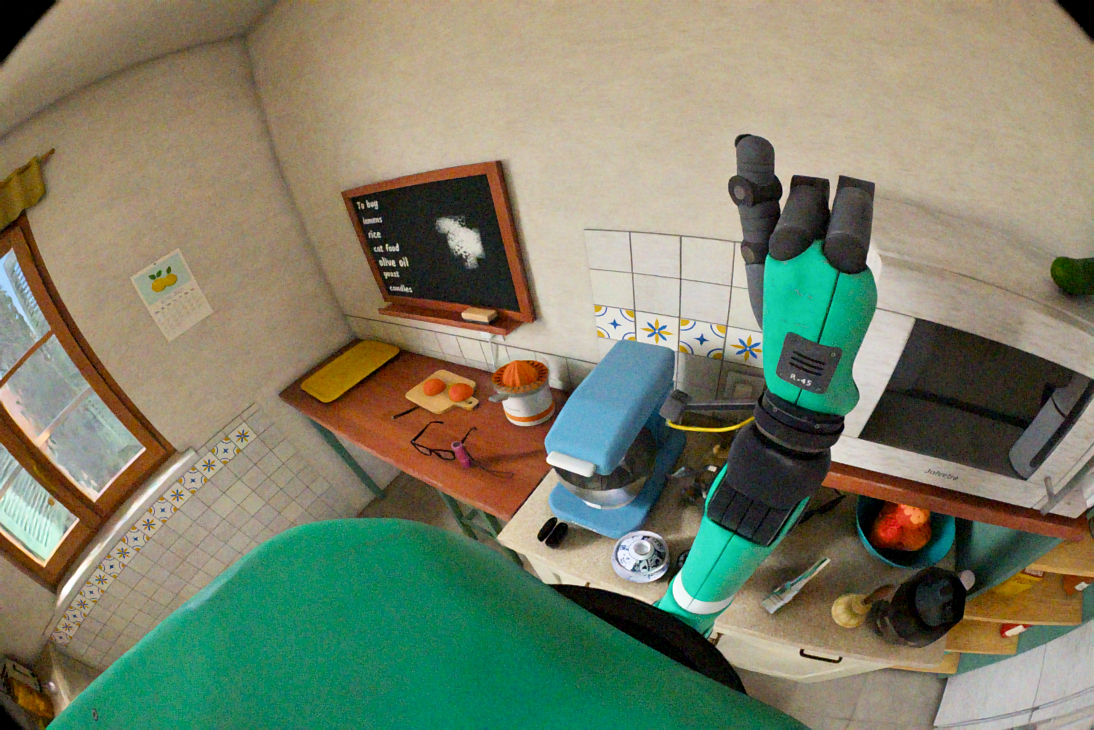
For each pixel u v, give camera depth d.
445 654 0.065
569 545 0.774
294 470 1.534
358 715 0.052
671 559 0.712
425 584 0.079
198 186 0.860
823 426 0.216
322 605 0.075
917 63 0.239
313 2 0.511
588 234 0.773
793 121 0.432
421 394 1.234
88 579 0.627
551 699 0.056
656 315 0.834
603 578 0.702
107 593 0.692
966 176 0.318
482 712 0.054
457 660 0.064
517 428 1.077
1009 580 0.402
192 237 0.920
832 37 0.288
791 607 0.573
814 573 0.537
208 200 0.916
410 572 0.082
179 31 0.367
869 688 0.826
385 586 0.079
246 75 0.769
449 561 0.085
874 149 0.391
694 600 0.391
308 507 1.628
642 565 0.655
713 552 0.311
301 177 1.079
